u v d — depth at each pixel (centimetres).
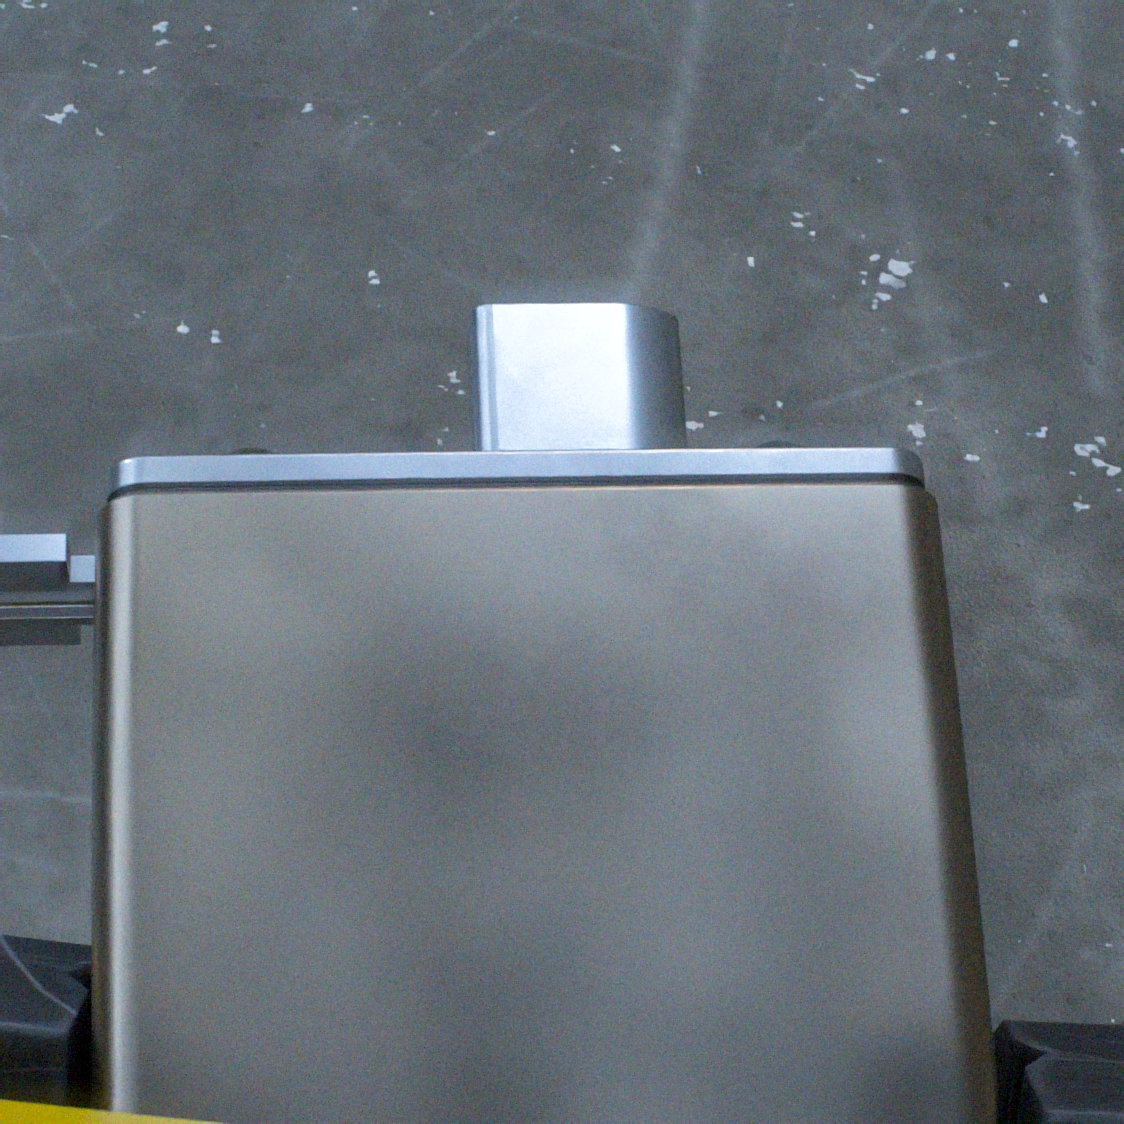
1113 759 24.3
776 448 14.8
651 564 14.4
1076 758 24.3
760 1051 13.4
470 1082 13.2
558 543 14.4
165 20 30.9
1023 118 31.2
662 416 16.2
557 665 14.1
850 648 14.3
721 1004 13.5
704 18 31.9
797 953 13.6
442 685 14.0
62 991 14.0
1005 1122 14.7
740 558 14.4
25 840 22.4
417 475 14.5
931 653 14.3
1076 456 27.1
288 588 14.1
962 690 24.7
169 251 28.0
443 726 13.9
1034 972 22.5
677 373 16.4
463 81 30.5
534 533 14.4
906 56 31.8
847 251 29.1
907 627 14.4
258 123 29.6
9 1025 13.5
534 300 28.0
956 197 30.0
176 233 28.2
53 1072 13.5
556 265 28.4
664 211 29.2
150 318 27.2
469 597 14.2
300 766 13.8
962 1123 13.4
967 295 28.8
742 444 26.7
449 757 13.9
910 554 14.5
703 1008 13.5
